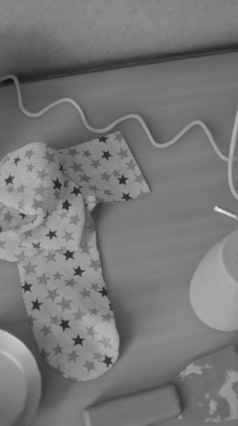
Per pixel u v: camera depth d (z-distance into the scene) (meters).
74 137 0.678
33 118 0.684
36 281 0.609
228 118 0.701
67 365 0.578
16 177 0.615
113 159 0.667
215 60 0.732
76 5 0.630
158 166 0.671
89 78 0.709
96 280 0.613
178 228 0.644
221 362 0.584
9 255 0.615
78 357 0.582
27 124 0.680
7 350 0.573
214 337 0.602
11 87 0.698
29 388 0.561
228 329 0.586
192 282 0.588
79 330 0.589
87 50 0.703
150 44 0.720
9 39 0.654
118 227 0.640
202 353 0.596
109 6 0.643
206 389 0.573
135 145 0.679
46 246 0.614
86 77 0.710
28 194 0.602
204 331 0.604
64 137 0.677
